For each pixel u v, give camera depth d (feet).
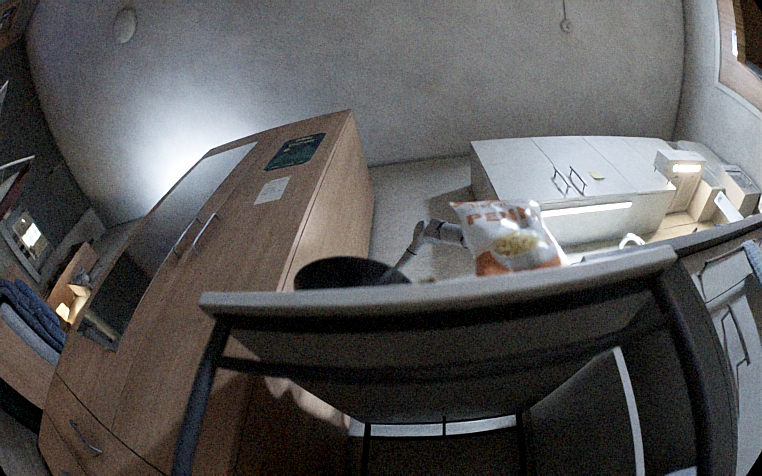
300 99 5.805
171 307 1.809
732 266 0.861
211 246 2.312
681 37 2.582
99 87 4.855
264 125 6.274
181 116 5.983
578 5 3.425
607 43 3.823
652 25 2.891
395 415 2.046
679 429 0.726
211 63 5.044
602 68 4.311
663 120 4.606
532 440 2.044
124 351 1.508
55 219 6.306
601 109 5.047
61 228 6.662
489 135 6.108
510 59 4.755
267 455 1.204
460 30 4.489
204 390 0.695
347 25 4.598
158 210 3.383
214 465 0.887
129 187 7.755
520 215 1.151
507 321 0.792
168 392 1.231
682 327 0.441
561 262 0.904
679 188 3.079
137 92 5.281
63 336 2.310
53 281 5.303
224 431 1.046
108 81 4.804
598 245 3.619
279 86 5.573
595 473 0.818
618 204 3.112
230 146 4.720
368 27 4.619
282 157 3.482
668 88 3.890
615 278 0.630
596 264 0.661
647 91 4.248
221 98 5.716
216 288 1.877
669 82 3.754
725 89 1.801
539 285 0.675
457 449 2.221
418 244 3.234
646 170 3.243
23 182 1.481
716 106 2.430
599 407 1.047
